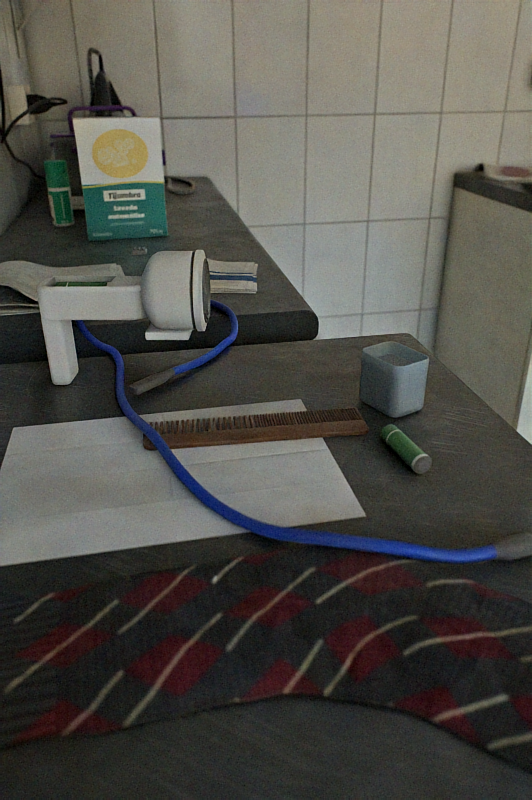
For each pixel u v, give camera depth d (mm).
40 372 605
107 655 296
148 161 1043
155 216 1083
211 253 992
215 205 1367
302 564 351
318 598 328
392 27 1736
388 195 1938
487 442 482
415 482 435
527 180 1623
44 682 283
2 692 278
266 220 1903
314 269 1998
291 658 295
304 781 251
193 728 272
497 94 1866
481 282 1847
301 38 1707
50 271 882
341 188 1902
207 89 1719
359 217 1951
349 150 1858
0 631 310
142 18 1620
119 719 271
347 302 2068
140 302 537
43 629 310
